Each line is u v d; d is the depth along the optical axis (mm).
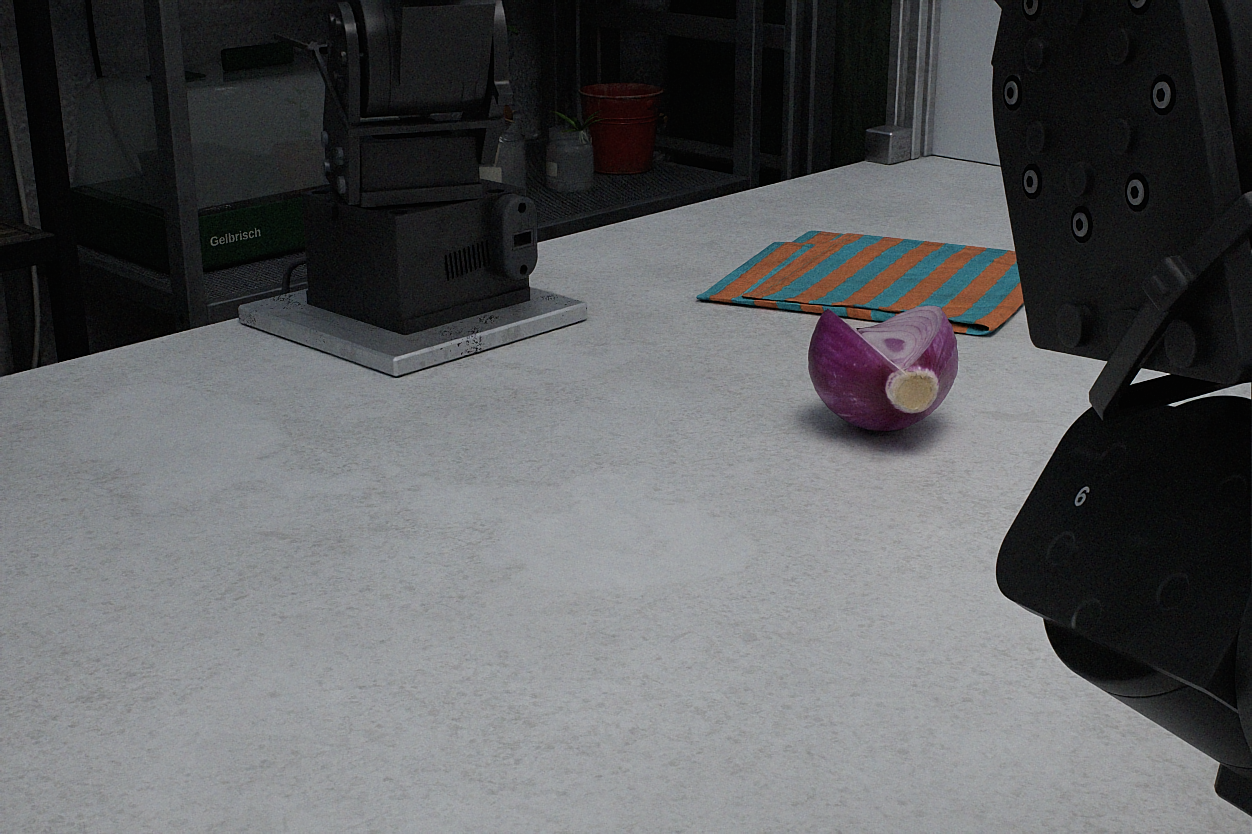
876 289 1040
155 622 636
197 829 509
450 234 941
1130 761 543
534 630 629
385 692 586
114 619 638
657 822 512
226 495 750
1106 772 537
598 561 685
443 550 695
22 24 1547
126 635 626
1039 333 302
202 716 571
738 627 631
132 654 612
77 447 806
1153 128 264
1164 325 265
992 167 1397
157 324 2139
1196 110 254
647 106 2206
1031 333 304
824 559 686
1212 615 271
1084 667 298
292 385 889
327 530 715
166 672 600
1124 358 275
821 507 736
